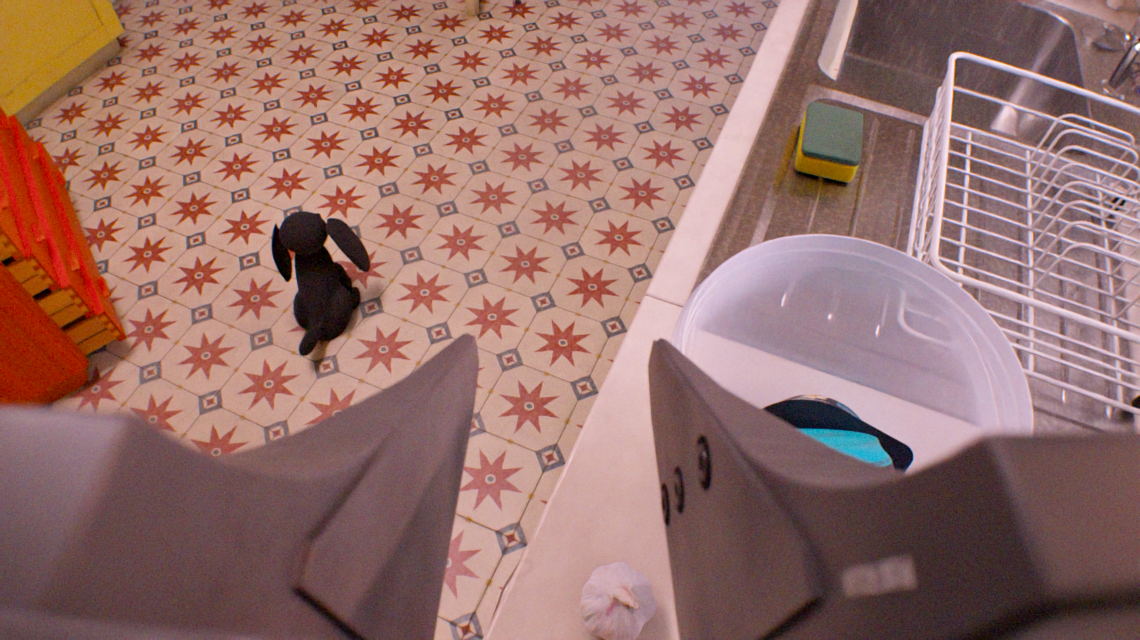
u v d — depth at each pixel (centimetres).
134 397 156.7
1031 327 59.3
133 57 242.1
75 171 204.0
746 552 8.0
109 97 227.2
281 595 5.7
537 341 169.0
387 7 261.8
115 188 199.2
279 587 5.6
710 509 9.7
